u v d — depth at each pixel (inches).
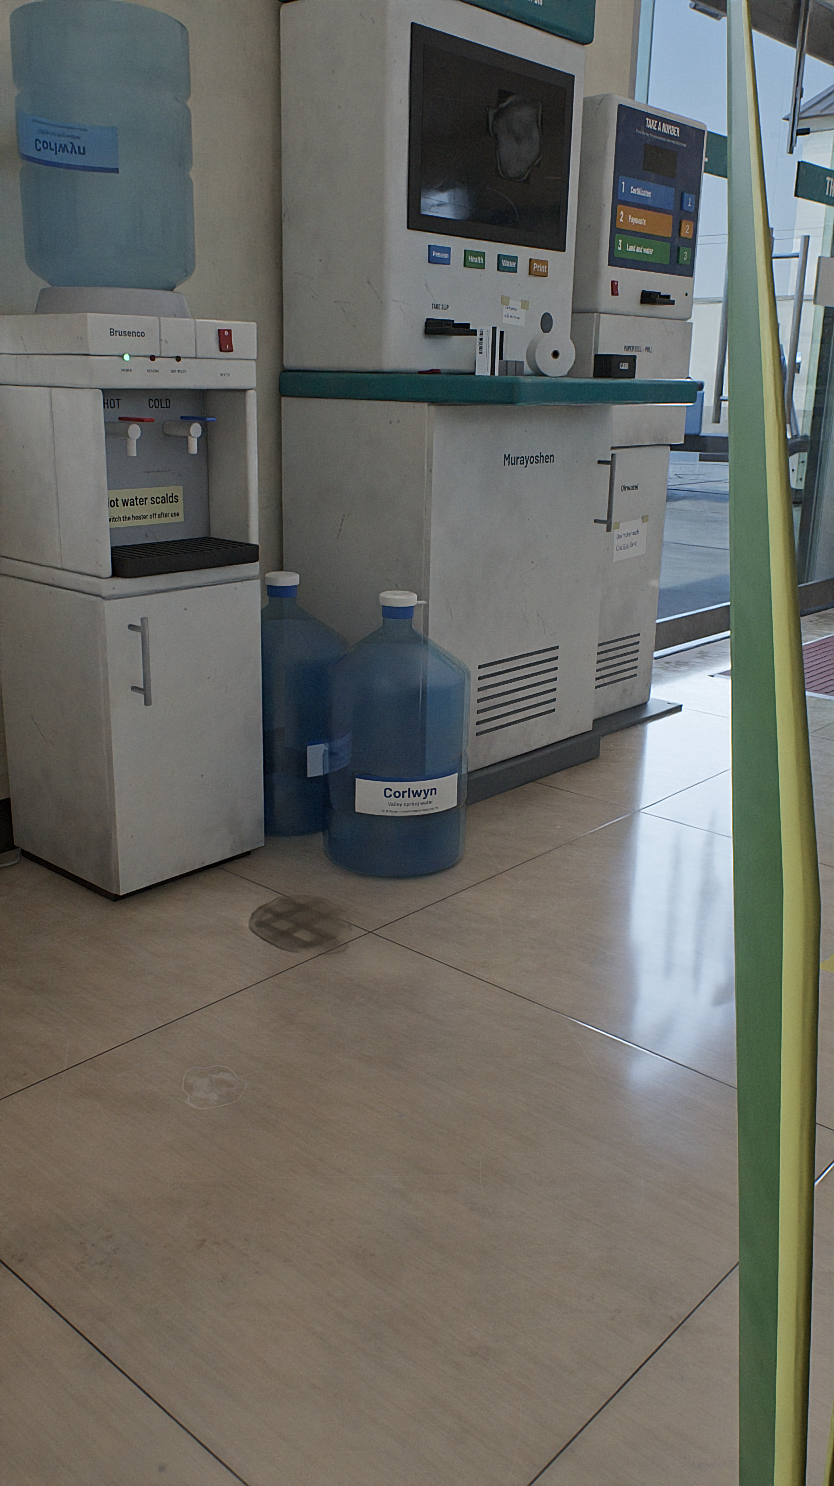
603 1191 53.01
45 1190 52.30
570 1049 64.12
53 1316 45.38
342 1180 53.36
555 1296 46.90
